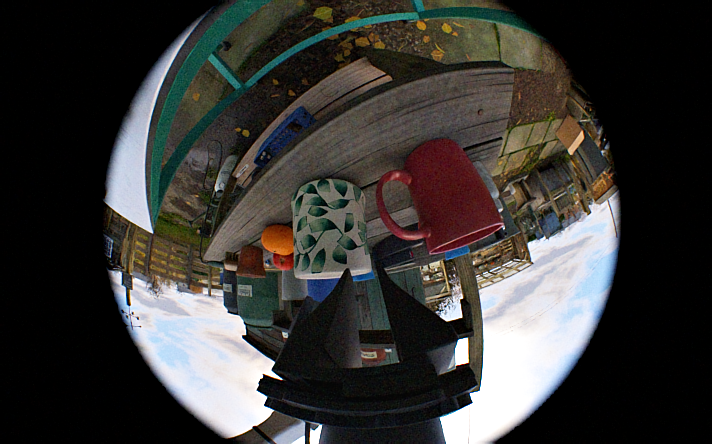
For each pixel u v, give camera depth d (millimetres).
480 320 307
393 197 219
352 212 148
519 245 4491
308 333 50
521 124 677
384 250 403
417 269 1058
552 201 981
